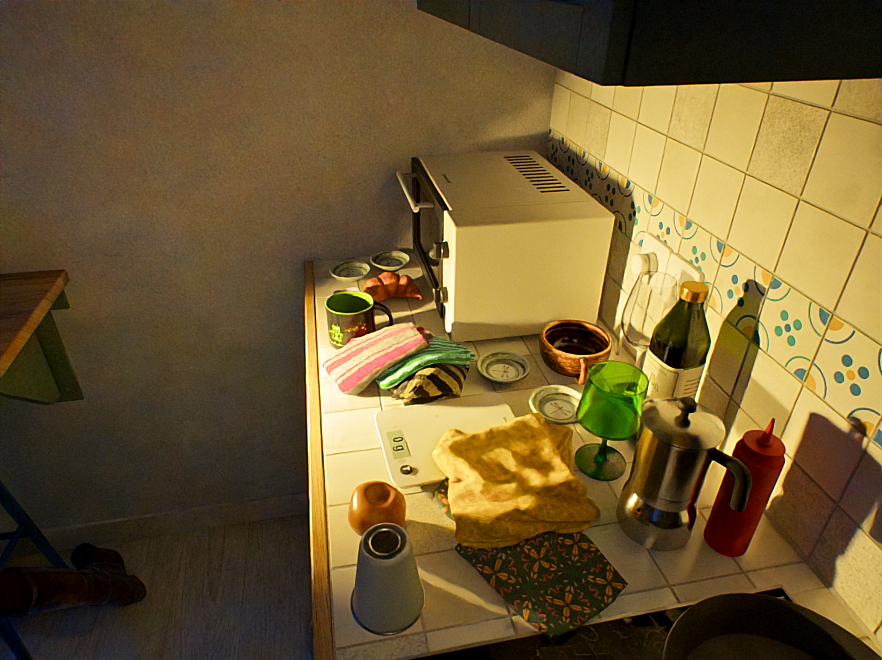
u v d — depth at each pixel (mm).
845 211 642
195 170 1321
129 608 1645
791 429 749
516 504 758
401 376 994
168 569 1750
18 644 1463
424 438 902
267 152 1331
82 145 1250
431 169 1277
